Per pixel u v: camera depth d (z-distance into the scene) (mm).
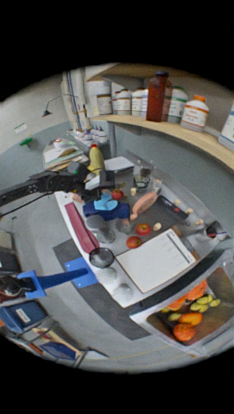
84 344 467
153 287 356
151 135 410
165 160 479
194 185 434
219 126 139
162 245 439
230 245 389
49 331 416
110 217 504
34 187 199
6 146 806
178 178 494
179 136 146
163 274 381
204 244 436
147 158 581
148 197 400
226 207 338
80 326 720
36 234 1370
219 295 434
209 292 512
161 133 355
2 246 938
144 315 293
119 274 391
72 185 303
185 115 126
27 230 1398
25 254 1208
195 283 353
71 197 516
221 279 398
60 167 640
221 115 92
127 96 163
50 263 1179
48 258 1211
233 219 327
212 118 129
